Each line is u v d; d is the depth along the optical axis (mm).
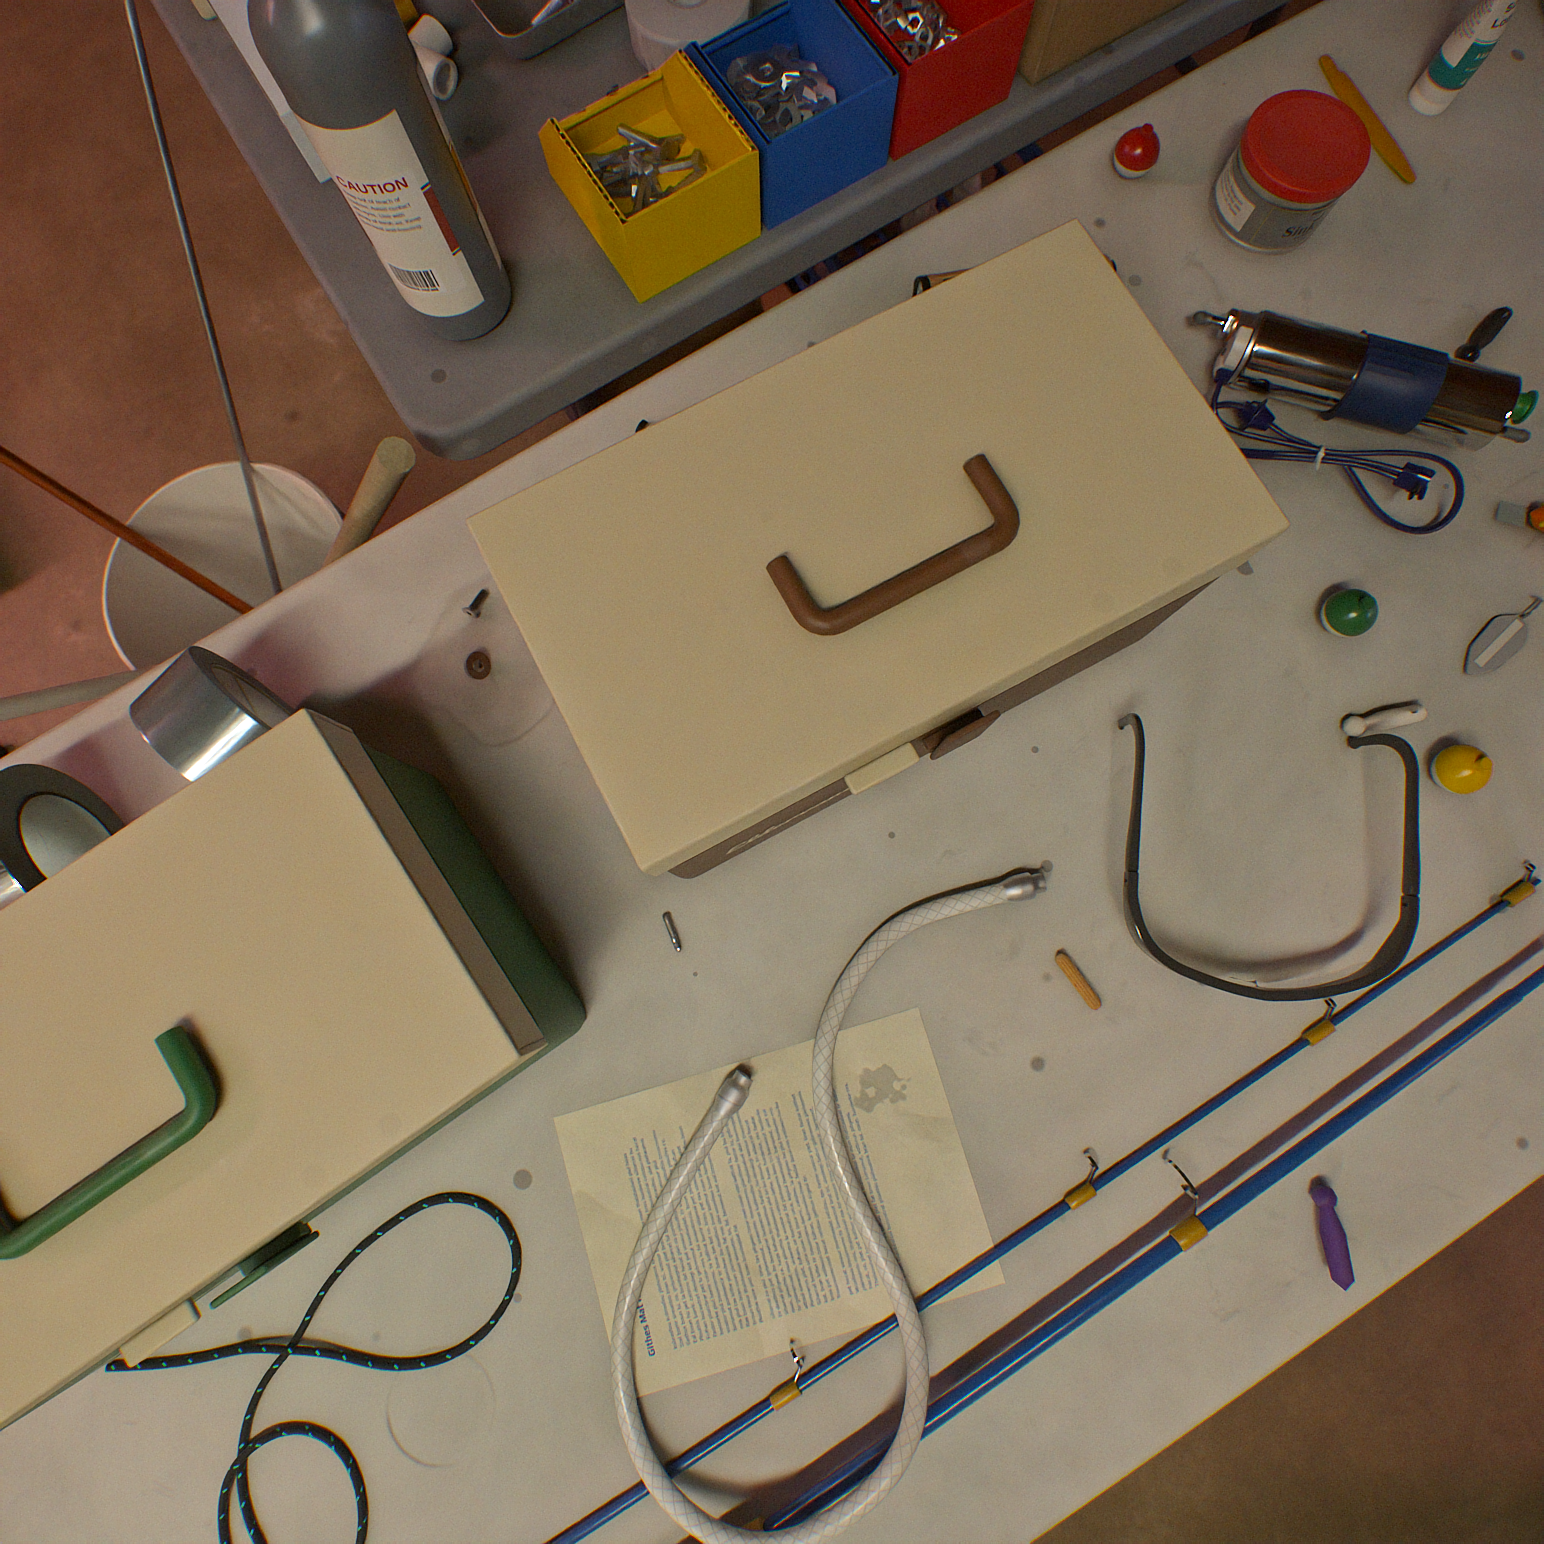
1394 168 652
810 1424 522
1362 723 570
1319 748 582
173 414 1474
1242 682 591
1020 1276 532
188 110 1581
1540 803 571
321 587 621
